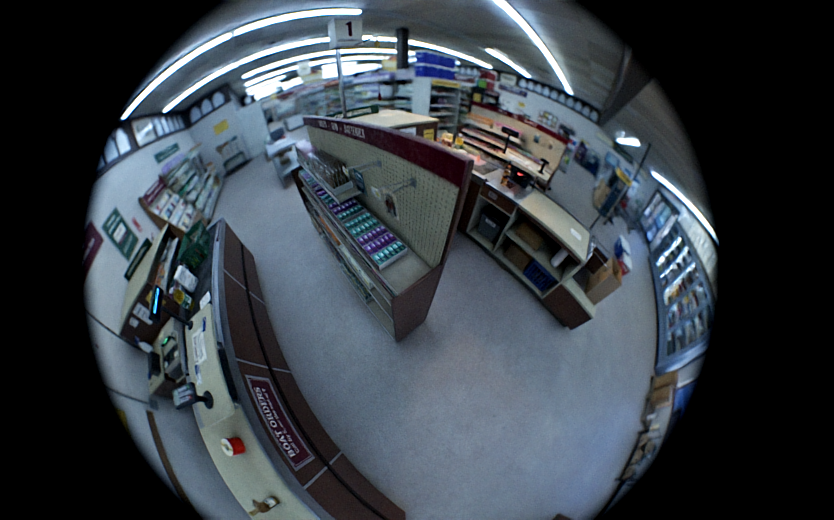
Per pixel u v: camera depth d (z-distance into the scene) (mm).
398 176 786
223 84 1954
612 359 1148
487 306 1776
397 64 3203
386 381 1400
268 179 3616
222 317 810
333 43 479
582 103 3461
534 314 1688
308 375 1391
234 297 1101
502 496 583
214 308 821
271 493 253
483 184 1613
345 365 1470
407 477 868
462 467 892
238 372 671
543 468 665
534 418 1059
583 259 1055
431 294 1175
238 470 274
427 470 906
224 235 1331
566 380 1204
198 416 384
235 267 1354
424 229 865
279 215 2683
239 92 4110
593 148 4610
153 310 273
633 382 767
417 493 752
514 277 1965
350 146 967
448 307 1786
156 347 509
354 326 1683
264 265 2093
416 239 978
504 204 1543
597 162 4833
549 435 897
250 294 1439
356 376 1418
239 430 445
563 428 889
